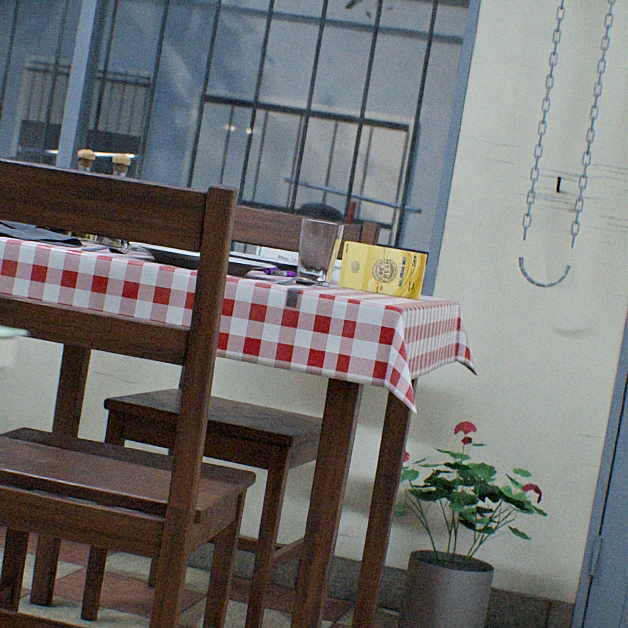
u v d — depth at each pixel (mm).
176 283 2306
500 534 3391
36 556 3134
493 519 3309
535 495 3552
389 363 2236
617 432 3551
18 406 3823
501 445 3567
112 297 2324
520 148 3542
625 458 3508
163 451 3744
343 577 3642
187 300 2303
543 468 3547
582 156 3512
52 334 2050
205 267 1993
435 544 3605
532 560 3557
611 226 3502
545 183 3532
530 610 3549
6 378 3828
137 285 2317
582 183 3514
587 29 3503
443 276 3587
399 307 2263
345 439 2316
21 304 2051
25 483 2116
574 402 3529
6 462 2167
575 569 3536
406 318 2305
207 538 2226
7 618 2316
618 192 3496
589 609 3533
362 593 3003
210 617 2442
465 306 3578
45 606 3138
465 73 3562
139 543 2068
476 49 3559
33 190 2024
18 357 3820
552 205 3530
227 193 1973
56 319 2046
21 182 2025
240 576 3697
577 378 3526
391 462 2983
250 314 2284
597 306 3513
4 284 2358
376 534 2994
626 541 3511
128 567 3608
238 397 3700
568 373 3530
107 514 2073
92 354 3777
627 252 3495
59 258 2342
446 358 2922
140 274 2317
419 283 2695
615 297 3503
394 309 2246
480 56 3557
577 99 3512
